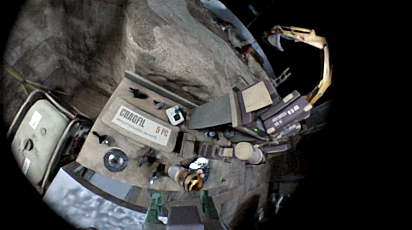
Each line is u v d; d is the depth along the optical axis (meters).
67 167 0.161
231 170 1.226
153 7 0.574
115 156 0.243
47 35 0.553
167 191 0.761
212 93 0.497
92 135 0.248
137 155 0.283
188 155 0.316
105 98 1.064
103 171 0.202
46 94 0.382
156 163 0.293
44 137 0.238
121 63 0.786
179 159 0.333
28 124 0.191
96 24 0.614
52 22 0.526
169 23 0.639
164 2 0.836
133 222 0.124
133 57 0.491
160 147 0.280
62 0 0.412
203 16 1.659
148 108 0.398
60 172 0.124
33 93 0.269
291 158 1.525
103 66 0.874
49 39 0.602
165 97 0.464
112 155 0.243
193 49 0.589
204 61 0.558
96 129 0.265
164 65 0.444
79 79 0.967
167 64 0.447
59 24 0.590
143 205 0.567
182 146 0.337
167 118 0.412
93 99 0.980
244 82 0.841
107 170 0.210
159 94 0.458
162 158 0.312
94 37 0.691
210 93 0.503
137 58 0.434
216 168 0.366
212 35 1.136
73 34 0.652
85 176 0.453
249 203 0.813
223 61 0.741
